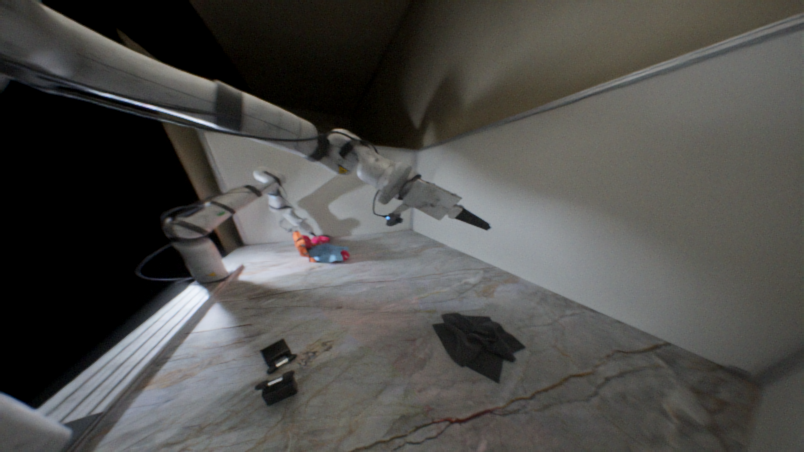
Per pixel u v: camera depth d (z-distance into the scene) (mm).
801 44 306
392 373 393
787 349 356
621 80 471
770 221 350
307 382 373
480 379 383
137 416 314
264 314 568
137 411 321
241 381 373
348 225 1469
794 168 326
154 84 196
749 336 387
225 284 724
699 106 393
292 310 588
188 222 603
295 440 287
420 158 1399
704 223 411
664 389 369
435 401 343
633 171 488
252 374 387
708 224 407
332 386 366
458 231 1154
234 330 504
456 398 348
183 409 325
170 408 326
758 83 339
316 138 278
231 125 232
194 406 330
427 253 1119
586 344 474
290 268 888
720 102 373
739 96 356
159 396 344
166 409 325
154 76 194
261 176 799
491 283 774
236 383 369
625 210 513
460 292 704
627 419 320
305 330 507
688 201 424
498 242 904
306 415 319
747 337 389
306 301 635
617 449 283
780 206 341
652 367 415
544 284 743
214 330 503
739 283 387
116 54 180
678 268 452
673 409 336
